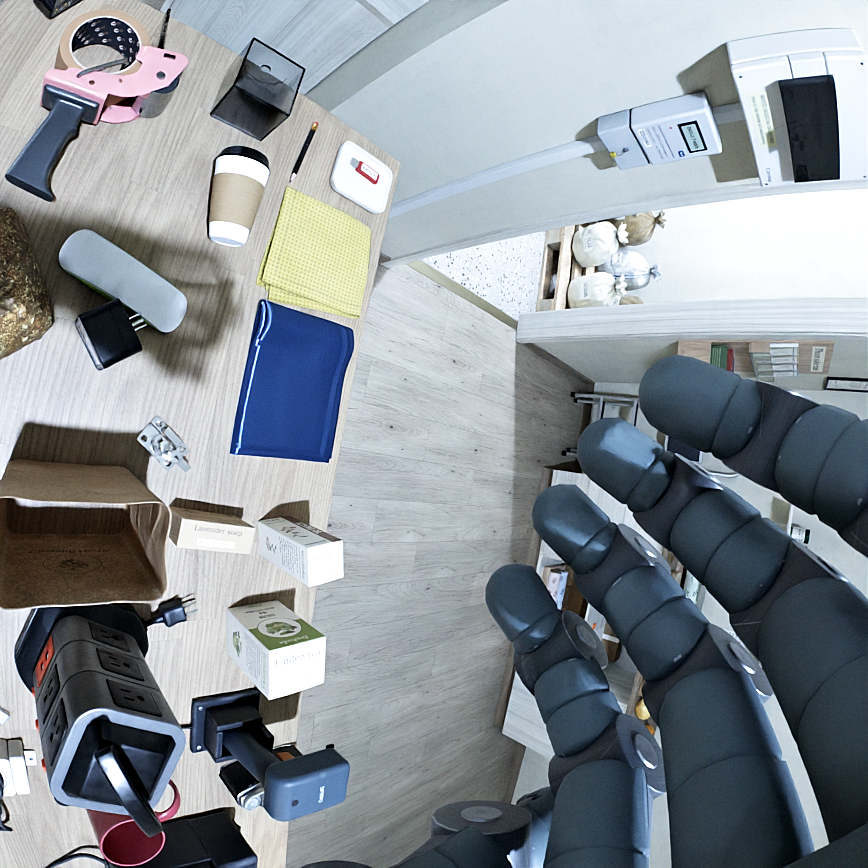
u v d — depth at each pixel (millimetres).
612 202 1125
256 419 548
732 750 50
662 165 926
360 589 1871
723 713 58
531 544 2866
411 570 2092
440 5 729
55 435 383
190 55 422
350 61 947
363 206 634
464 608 2424
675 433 73
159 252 444
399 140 1031
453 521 2290
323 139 578
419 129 979
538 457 2865
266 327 529
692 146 770
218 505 523
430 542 2174
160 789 277
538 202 1206
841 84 465
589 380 3194
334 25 845
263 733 499
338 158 587
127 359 432
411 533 2073
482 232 1441
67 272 366
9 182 314
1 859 268
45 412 374
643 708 2160
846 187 755
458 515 2316
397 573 2026
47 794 348
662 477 87
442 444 2182
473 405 2333
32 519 367
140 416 448
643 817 58
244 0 764
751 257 2597
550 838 62
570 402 3138
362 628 1893
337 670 1802
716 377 67
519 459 2699
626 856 50
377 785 2022
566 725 84
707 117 684
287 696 607
